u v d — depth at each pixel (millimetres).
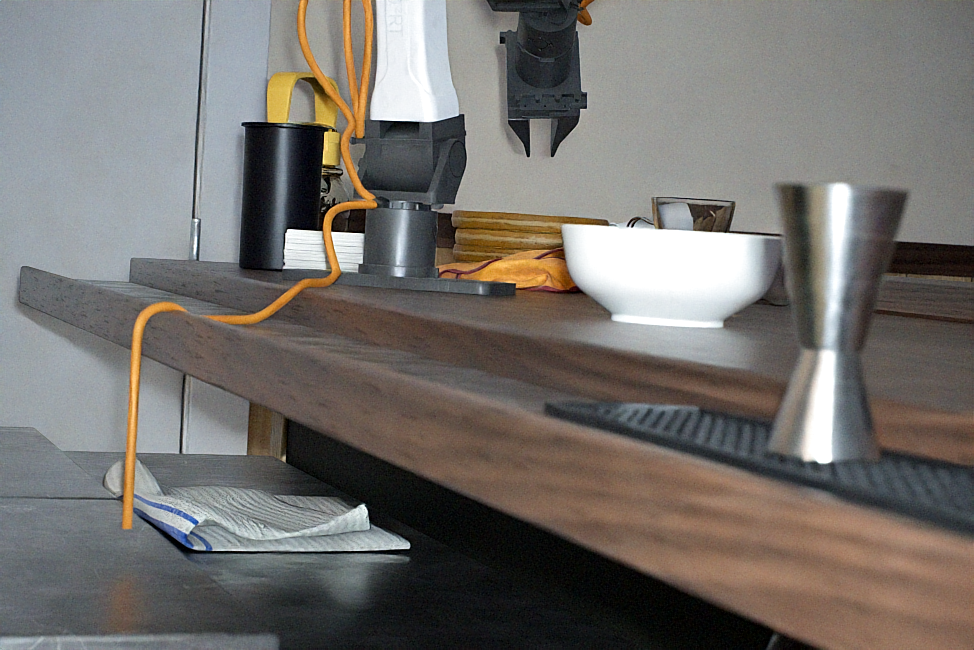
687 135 3853
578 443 782
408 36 1833
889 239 731
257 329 1575
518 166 3754
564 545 1620
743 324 1487
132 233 3546
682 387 993
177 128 3559
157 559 1511
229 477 2239
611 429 824
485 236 2347
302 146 2195
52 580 1402
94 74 3510
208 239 3565
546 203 3775
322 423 1127
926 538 552
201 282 2053
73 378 3529
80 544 1558
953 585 538
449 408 926
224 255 3576
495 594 1616
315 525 1802
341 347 1412
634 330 1284
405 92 1844
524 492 834
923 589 551
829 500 608
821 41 3928
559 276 2024
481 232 2351
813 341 735
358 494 2163
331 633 1425
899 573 563
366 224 1859
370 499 2121
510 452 851
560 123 2186
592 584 1564
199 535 1778
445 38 1867
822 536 604
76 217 3515
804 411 733
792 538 621
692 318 1395
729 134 3880
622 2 3798
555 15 2077
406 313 1413
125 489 1523
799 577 616
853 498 643
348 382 1082
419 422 966
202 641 1254
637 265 1366
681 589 1417
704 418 894
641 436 796
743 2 3873
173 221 3567
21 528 1618
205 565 1670
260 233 2197
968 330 1642
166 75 3548
